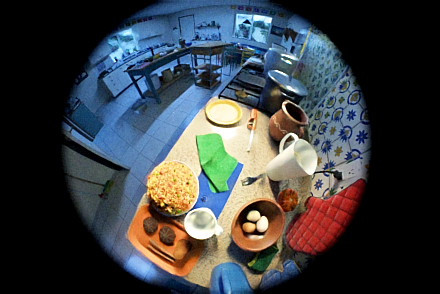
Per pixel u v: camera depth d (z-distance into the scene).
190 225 0.228
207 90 2.120
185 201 0.265
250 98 0.628
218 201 0.315
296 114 0.348
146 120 1.685
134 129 1.584
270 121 0.395
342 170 0.163
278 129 0.354
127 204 0.965
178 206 0.260
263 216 0.266
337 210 0.098
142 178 1.173
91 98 1.602
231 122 0.465
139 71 1.235
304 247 0.118
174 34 2.902
